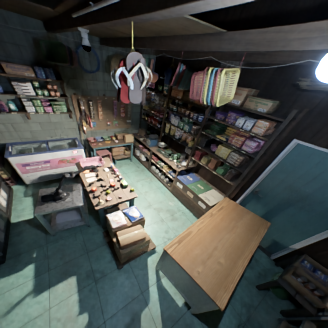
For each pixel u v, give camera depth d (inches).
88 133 135.97
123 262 76.04
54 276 72.90
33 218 95.06
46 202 76.11
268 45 32.98
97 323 63.05
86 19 38.11
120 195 83.37
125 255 69.49
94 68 106.89
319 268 73.71
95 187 84.15
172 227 102.46
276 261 91.40
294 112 55.72
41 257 78.49
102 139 137.58
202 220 72.25
